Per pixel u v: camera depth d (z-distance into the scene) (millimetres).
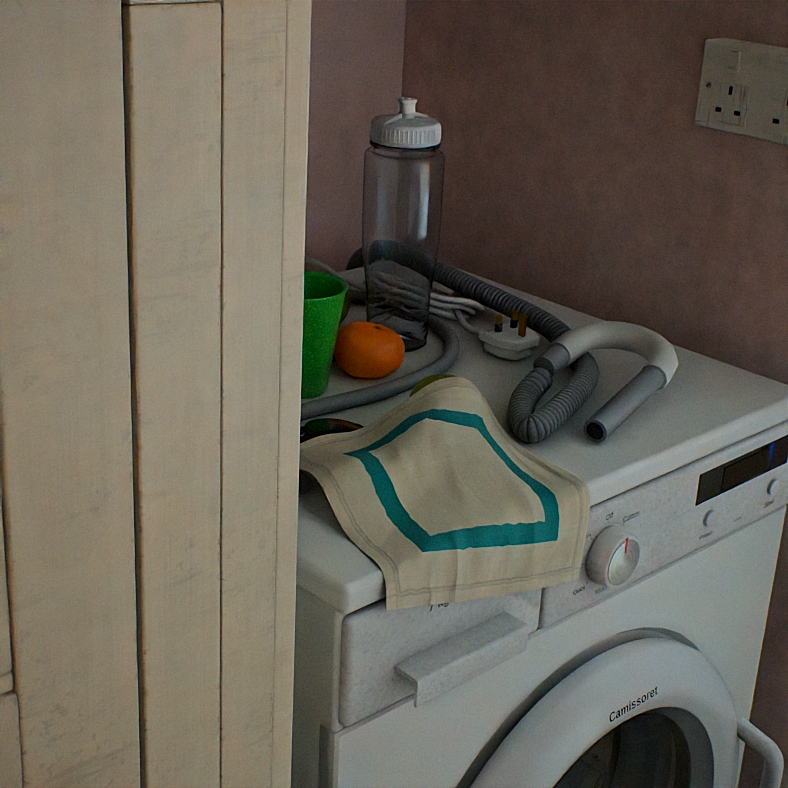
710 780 1385
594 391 1320
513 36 1601
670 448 1206
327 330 1242
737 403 1308
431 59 1709
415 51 1726
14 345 676
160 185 704
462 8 1651
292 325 798
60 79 647
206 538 804
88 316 700
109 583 765
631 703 1201
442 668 1022
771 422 1309
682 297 1505
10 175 645
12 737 753
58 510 726
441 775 1119
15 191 650
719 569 1339
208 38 696
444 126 1718
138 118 682
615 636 1258
